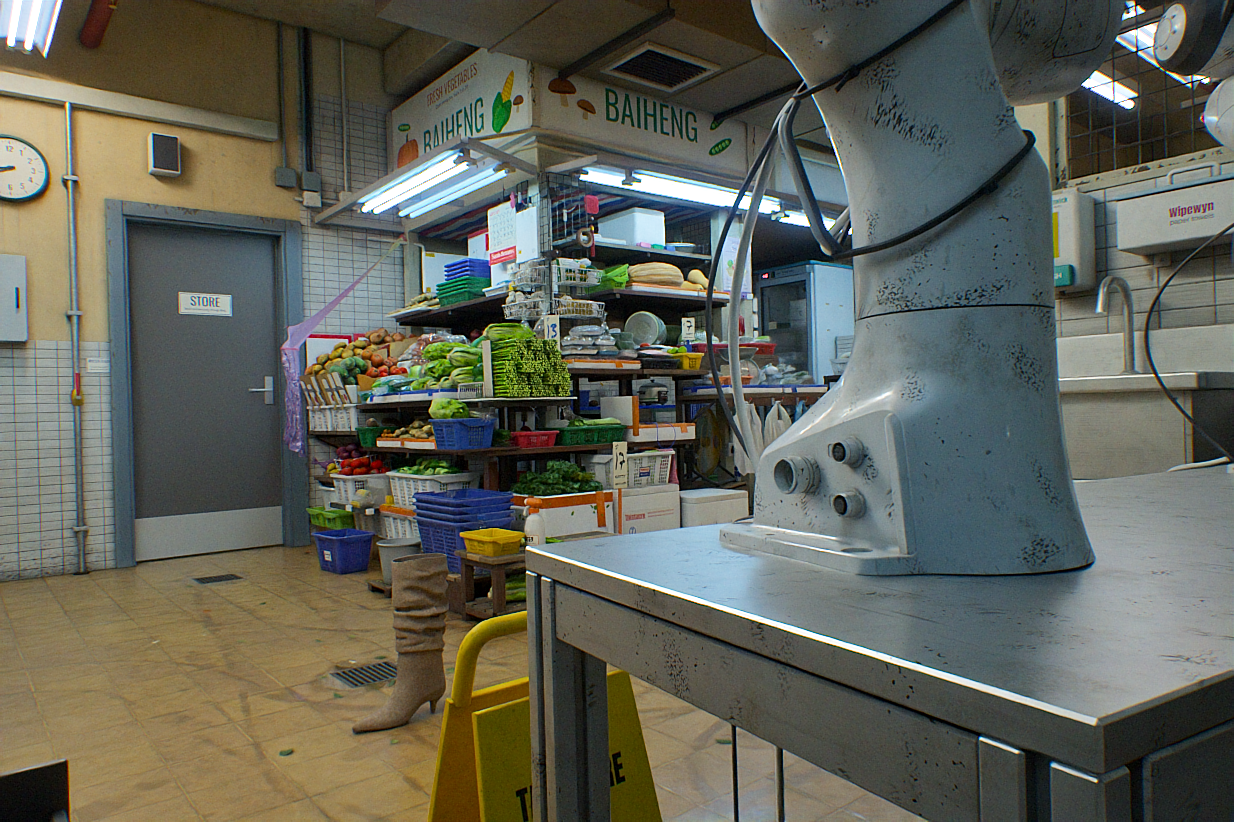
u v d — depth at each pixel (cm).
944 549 43.6
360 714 231.9
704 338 521.0
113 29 484.2
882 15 42.6
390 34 563.5
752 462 62.3
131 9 490.1
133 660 291.3
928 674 28.2
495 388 376.7
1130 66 653.5
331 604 370.5
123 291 482.8
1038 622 33.7
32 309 457.9
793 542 49.6
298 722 227.1
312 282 553.8
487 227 581.6
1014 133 44.4
